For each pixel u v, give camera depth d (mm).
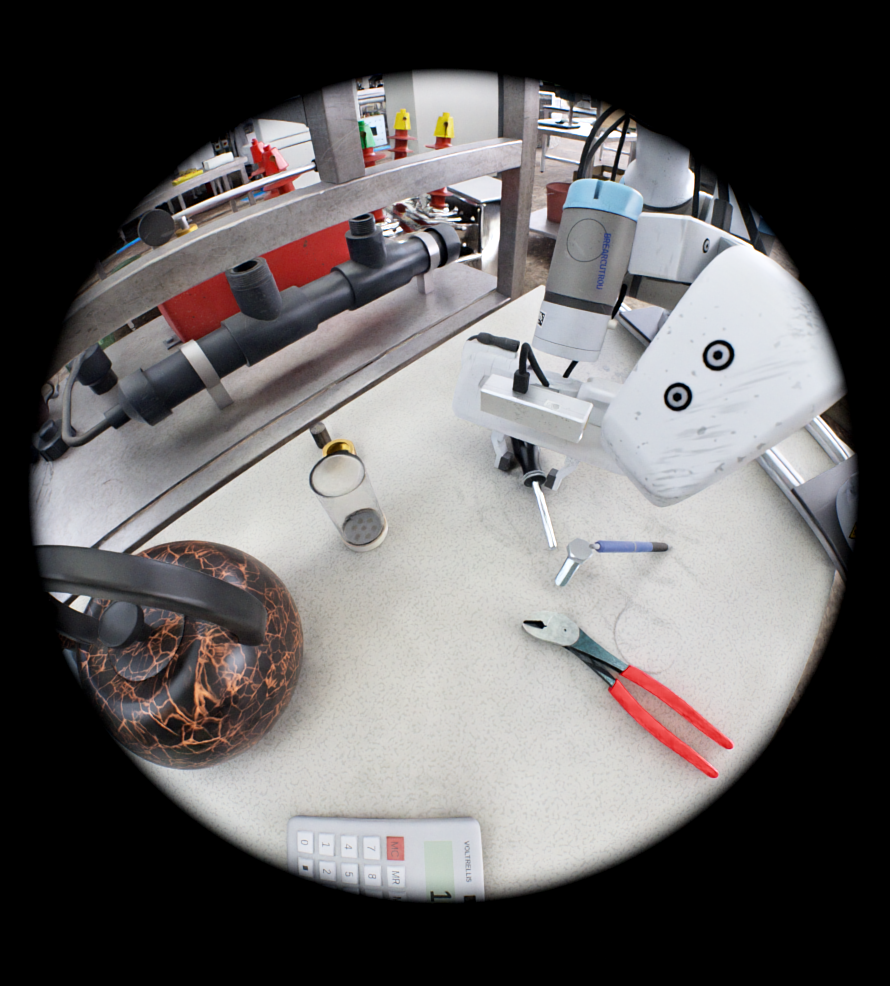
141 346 681
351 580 353
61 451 509
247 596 189
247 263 466
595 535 367
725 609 314
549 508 388
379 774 259
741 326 81
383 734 276
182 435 514
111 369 603
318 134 318
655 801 233
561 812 237
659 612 318
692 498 385
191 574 160
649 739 261
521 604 331
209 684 196
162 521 435
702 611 315
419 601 338
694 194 264
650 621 314
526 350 264
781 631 295
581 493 397
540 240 2909
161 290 297
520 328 583
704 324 88
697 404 93
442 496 404
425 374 527
